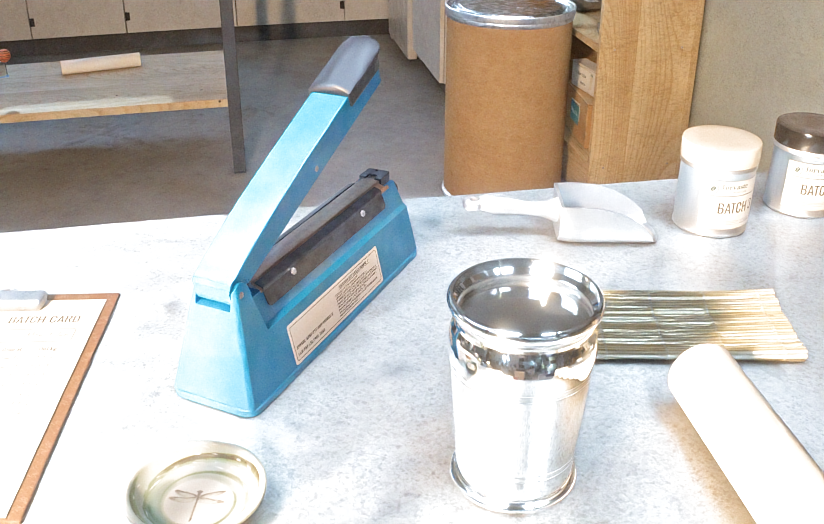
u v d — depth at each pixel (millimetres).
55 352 771
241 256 684
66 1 4692
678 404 716
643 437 681
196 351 705
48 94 3294
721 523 600
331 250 799
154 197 3172
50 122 3881
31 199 3163
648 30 2821
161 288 879
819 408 709
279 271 734
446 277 899
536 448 582
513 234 983
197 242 966
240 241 693
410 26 4476
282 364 730
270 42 5026
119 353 780
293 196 728
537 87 2863
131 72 3529
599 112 2922
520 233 985
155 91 3308
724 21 2729
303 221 812
